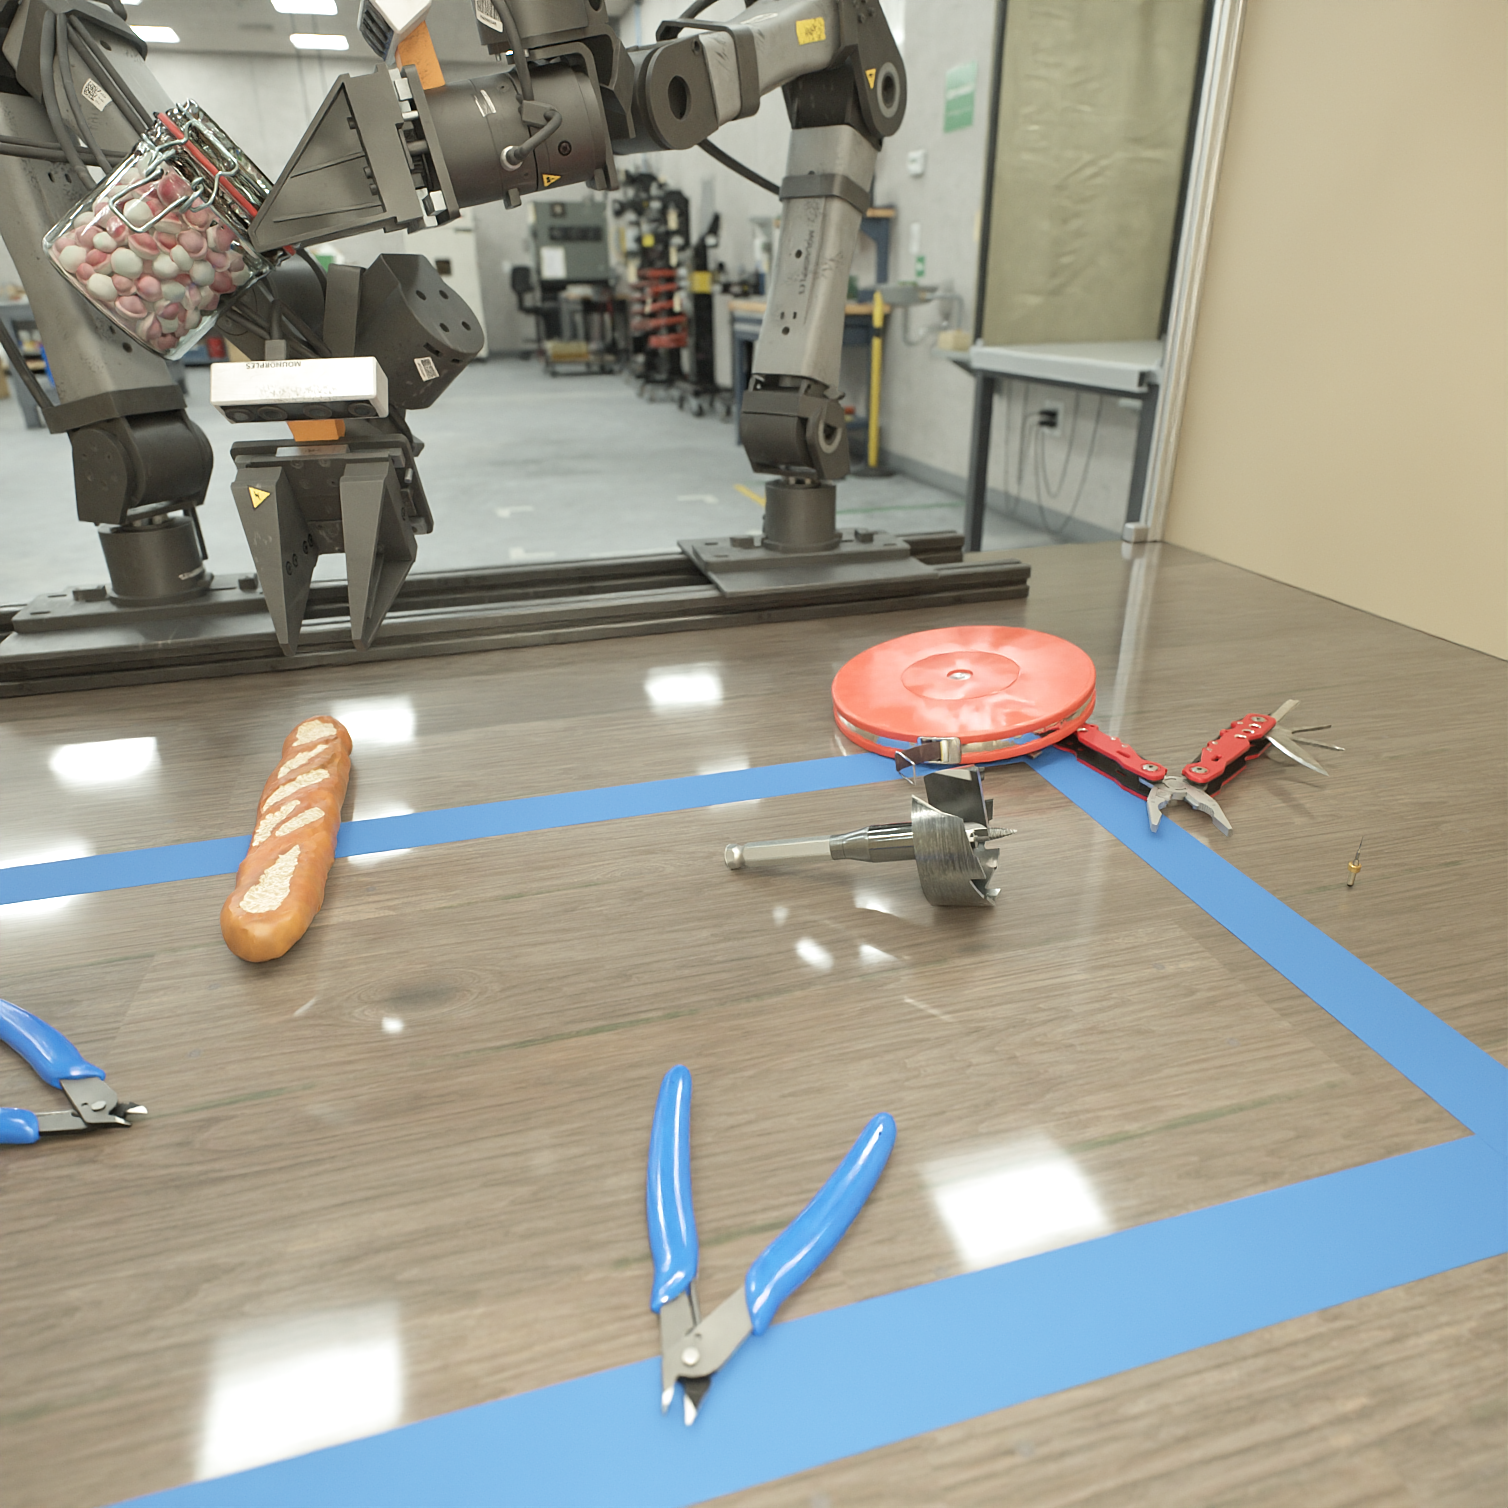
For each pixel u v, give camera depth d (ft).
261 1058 1.282
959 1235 1.036
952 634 2.397
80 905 1.602
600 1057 1.278
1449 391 2.603
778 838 1.774
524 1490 0.821
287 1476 0.832
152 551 2.513
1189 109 9.235
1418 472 2.714
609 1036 1.314
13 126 2.161
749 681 2.466
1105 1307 0.962
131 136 2.049
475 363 44.652
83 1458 0.847
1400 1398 0.883
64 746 2.154
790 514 2.950
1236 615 2.908
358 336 2.058
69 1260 1.019
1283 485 3.160
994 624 2.853
